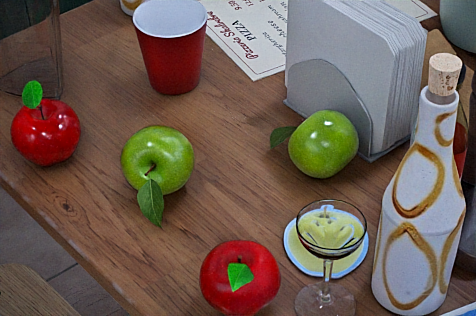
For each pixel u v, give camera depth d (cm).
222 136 117.7
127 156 106.2
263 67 127.8
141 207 106.3
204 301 98.7
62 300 136.8
